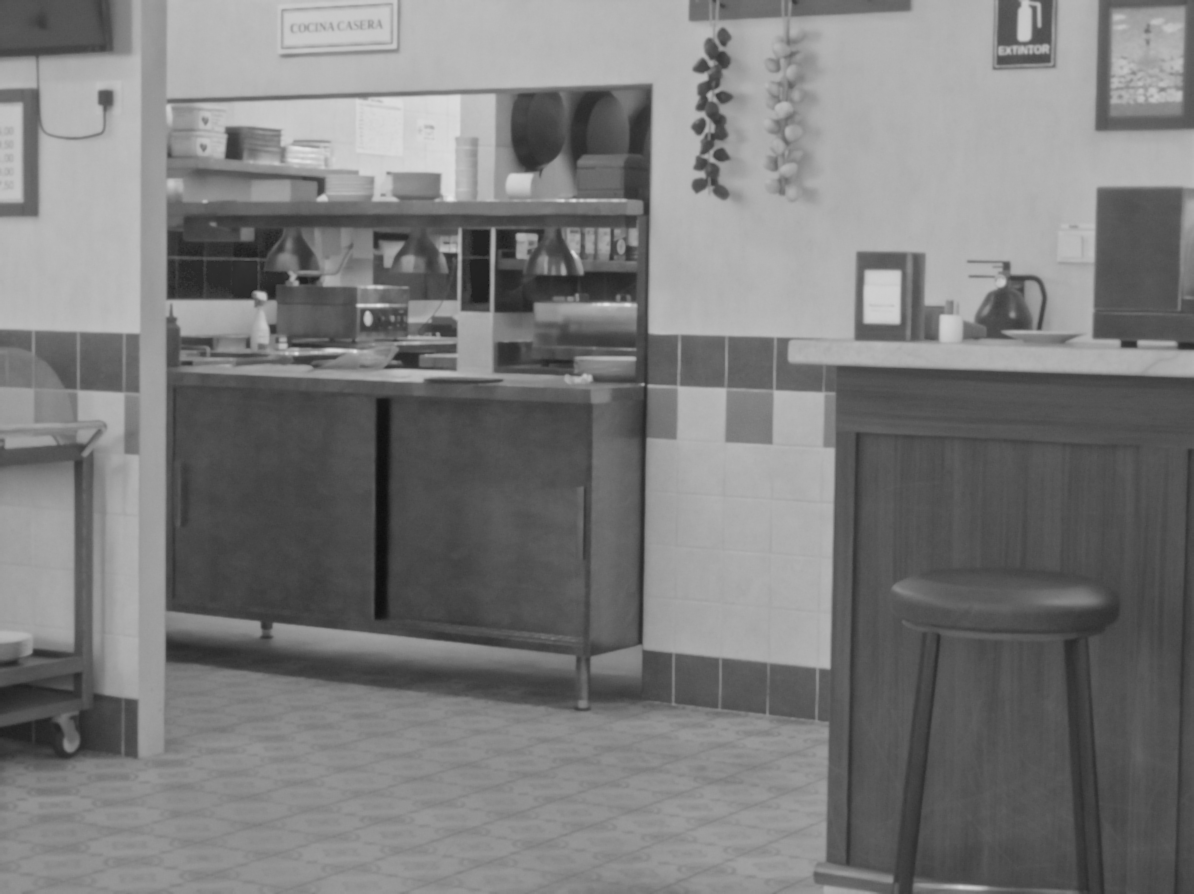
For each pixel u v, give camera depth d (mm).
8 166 6073
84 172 5968
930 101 6370
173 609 7419
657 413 6836
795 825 5349
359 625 7058
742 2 6614
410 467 6999
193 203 7519
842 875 4054
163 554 6014
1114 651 3959
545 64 6972
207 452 7330
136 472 5926
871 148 6463
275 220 7547
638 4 6805
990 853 4088
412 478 6997
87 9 5797
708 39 6620
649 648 6887
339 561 7094
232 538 7296
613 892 4737
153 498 5972
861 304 4046
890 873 4022
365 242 7652
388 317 11684
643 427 6858
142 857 4961
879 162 6453
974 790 4097
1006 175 6273
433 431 6952
